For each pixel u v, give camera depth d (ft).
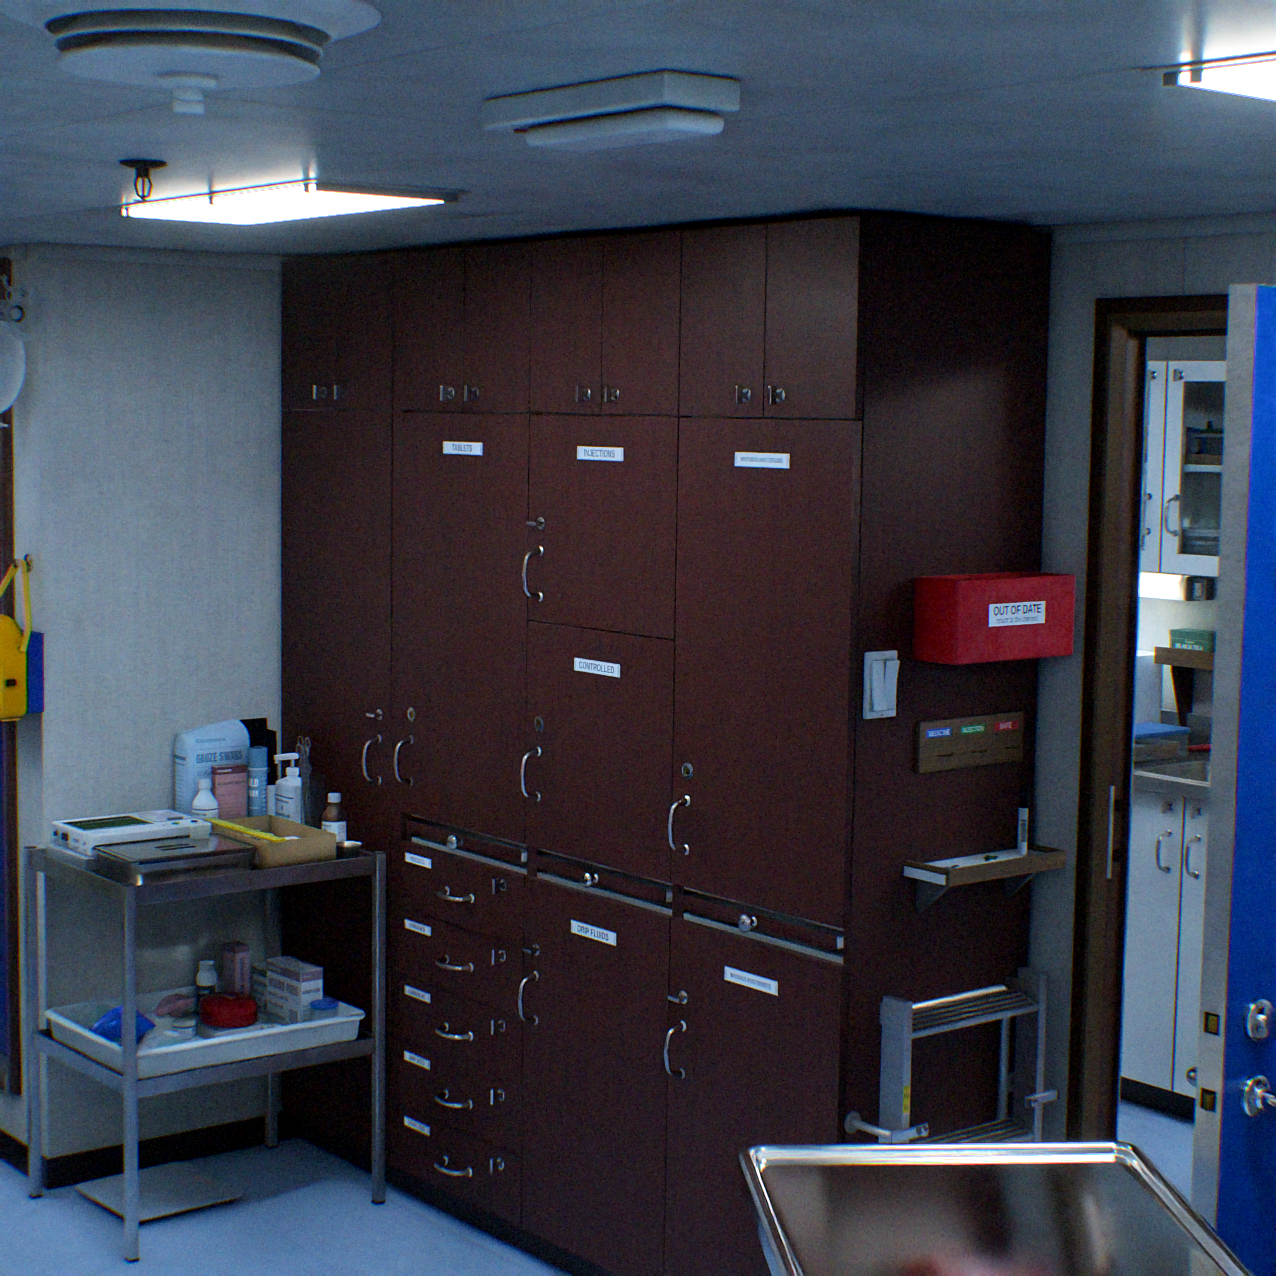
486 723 16.216
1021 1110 14.281
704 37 7.231
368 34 7.266
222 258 17.810
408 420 16.803
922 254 13.386
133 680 17.674
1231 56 7.409
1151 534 20.599
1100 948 14.154
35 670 17.094
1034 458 14.148
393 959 17.352
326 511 17.769
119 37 6.563
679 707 14.534
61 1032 17.061
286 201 12.678
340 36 7.115
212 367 17.862
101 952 17.703
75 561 17.285
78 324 17.131
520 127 8.692
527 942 15.962
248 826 17.624
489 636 16.133
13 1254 16.223
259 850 16.704
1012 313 13.911
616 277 14.812
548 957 15.776
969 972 14.189
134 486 17.536
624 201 12.990
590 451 15.109
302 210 13.252
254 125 9.683
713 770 14.305
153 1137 18.125
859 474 13.229
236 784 17.696
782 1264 7.950
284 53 6.653
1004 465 13.983
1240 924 9.011
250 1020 17.260
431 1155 17.068
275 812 17.878
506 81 8.276
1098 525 13.930
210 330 17.823
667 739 14.644
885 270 13.210
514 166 11.194
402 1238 16.695
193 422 17.801
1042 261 14.039
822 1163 9.186
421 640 16.815
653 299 14.530
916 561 13.577
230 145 10.444
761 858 13.994
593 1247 15.542
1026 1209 8.680
